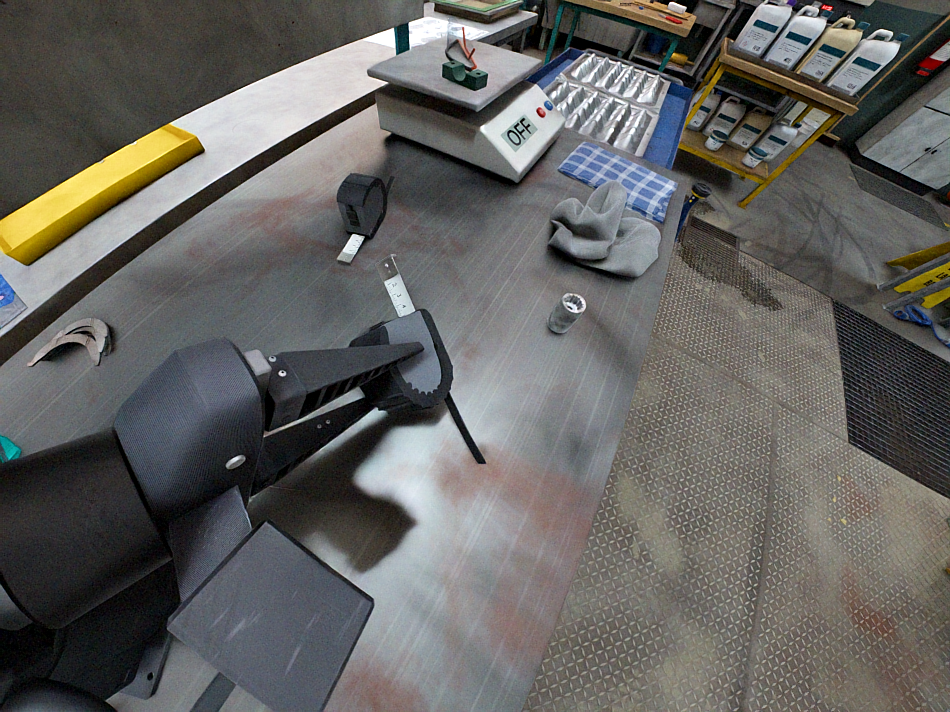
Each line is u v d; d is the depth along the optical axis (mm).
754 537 990
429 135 462
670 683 780
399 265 372
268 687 57
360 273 361
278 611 68
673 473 1088
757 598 896
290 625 67
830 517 1031
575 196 468
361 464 260
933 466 1156
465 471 264
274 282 346
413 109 438
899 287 1713
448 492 255
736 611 876
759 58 1396
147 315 313
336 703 181
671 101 896
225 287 338
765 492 1069
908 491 1093
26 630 60
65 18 194
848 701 757
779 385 1306
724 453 1136
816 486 1087
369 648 199
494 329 337
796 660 808
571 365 322
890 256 1925
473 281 368
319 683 62
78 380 270
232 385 74
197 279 341
